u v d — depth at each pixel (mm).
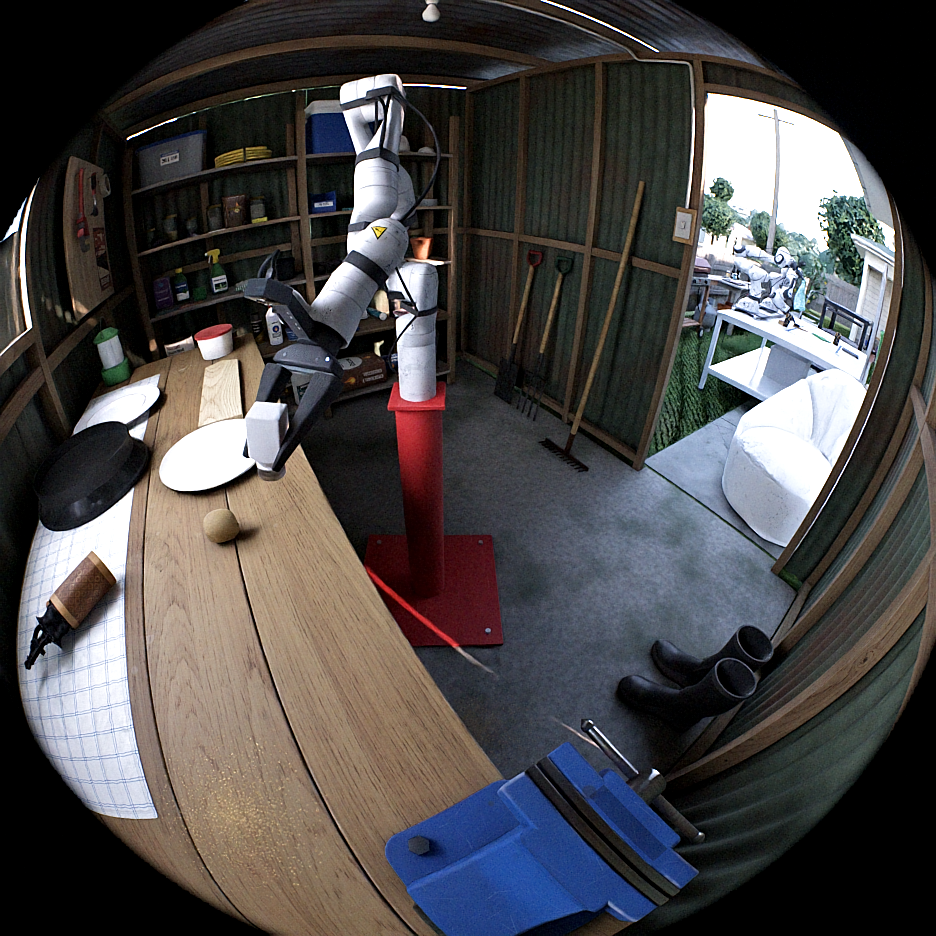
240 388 873
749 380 2756
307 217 1768
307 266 1920
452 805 256
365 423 2443
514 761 953
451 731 314
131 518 508
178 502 547
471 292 2973
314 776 268
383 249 512
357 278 505
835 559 1161
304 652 372
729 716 917
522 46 1309
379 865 205
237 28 579
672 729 985
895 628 260
